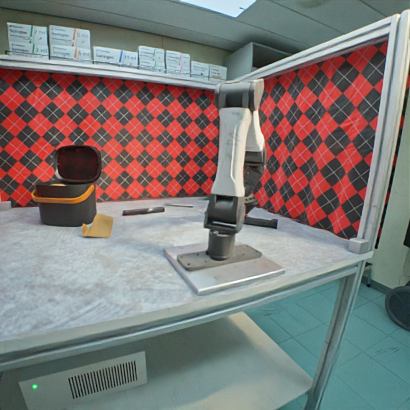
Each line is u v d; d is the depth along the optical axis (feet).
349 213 2.436
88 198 2.605
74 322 1.141
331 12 4.411
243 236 2.512
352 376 3.718
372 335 4.659
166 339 3.604
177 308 1.348
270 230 2.733
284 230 2.747
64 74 3.210
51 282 1.482
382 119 1.903
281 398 2.661
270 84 3.345
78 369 2.379
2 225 2.537
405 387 3.461
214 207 1.769
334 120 2.504
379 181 1.987
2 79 2.897
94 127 3.533
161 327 1.379
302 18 4.731
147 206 3.684
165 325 1.397
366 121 2.181
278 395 2.700
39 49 4.250
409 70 1.813
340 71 2.360
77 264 1.751
